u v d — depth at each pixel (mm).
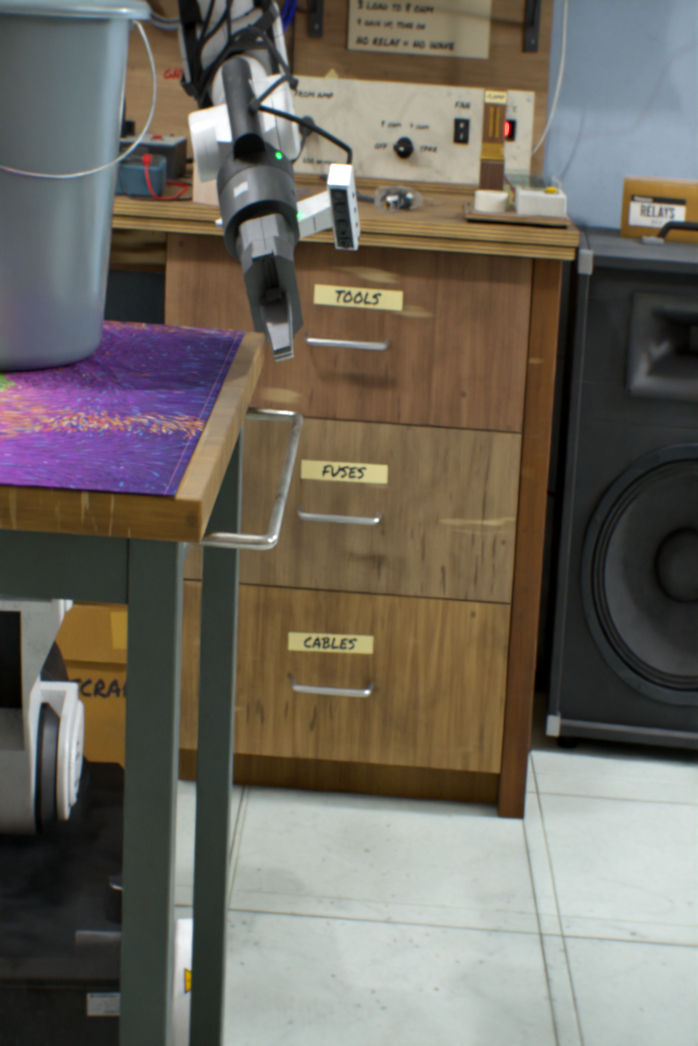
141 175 2914
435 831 3031
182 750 3148
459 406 2952
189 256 2920
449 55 3533
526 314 2918
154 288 3666
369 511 2992
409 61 3541
